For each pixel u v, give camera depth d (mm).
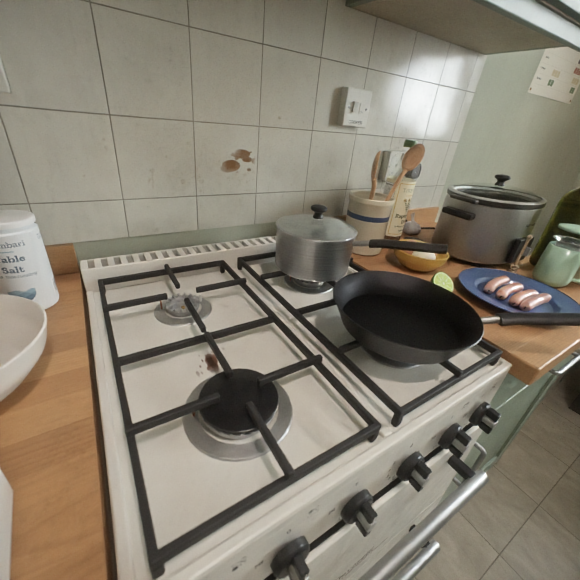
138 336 500
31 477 289
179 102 594
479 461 637
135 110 563
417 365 498
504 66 1053
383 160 938
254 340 519
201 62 583
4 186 517
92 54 501
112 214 620
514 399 735
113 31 502
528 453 1384
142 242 683
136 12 506
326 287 699
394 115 887
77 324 484
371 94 790
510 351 526
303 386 440
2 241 434
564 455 1394
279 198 810
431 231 1107
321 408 409
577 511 1189
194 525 282
